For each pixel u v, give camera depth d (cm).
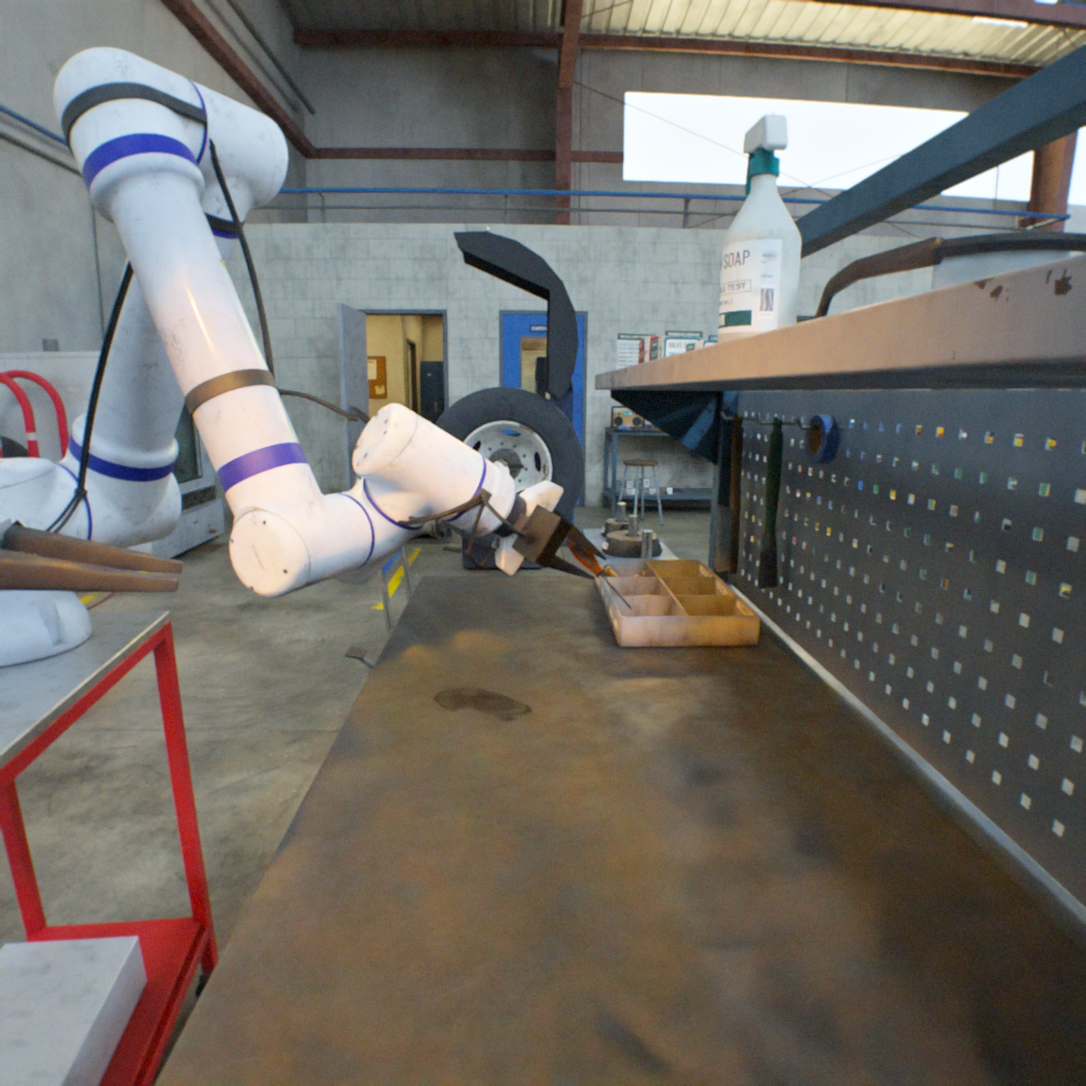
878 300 715.7
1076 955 43.5
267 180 91.4
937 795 64.3
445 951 45.0
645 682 89.2
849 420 86.3
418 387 1174.2
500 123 1151.7
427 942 45.8
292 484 73.0
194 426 524.9
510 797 63.2
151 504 108.8
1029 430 54.7
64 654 95.6
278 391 78.3
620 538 179.1
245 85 859.5
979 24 1021.1
